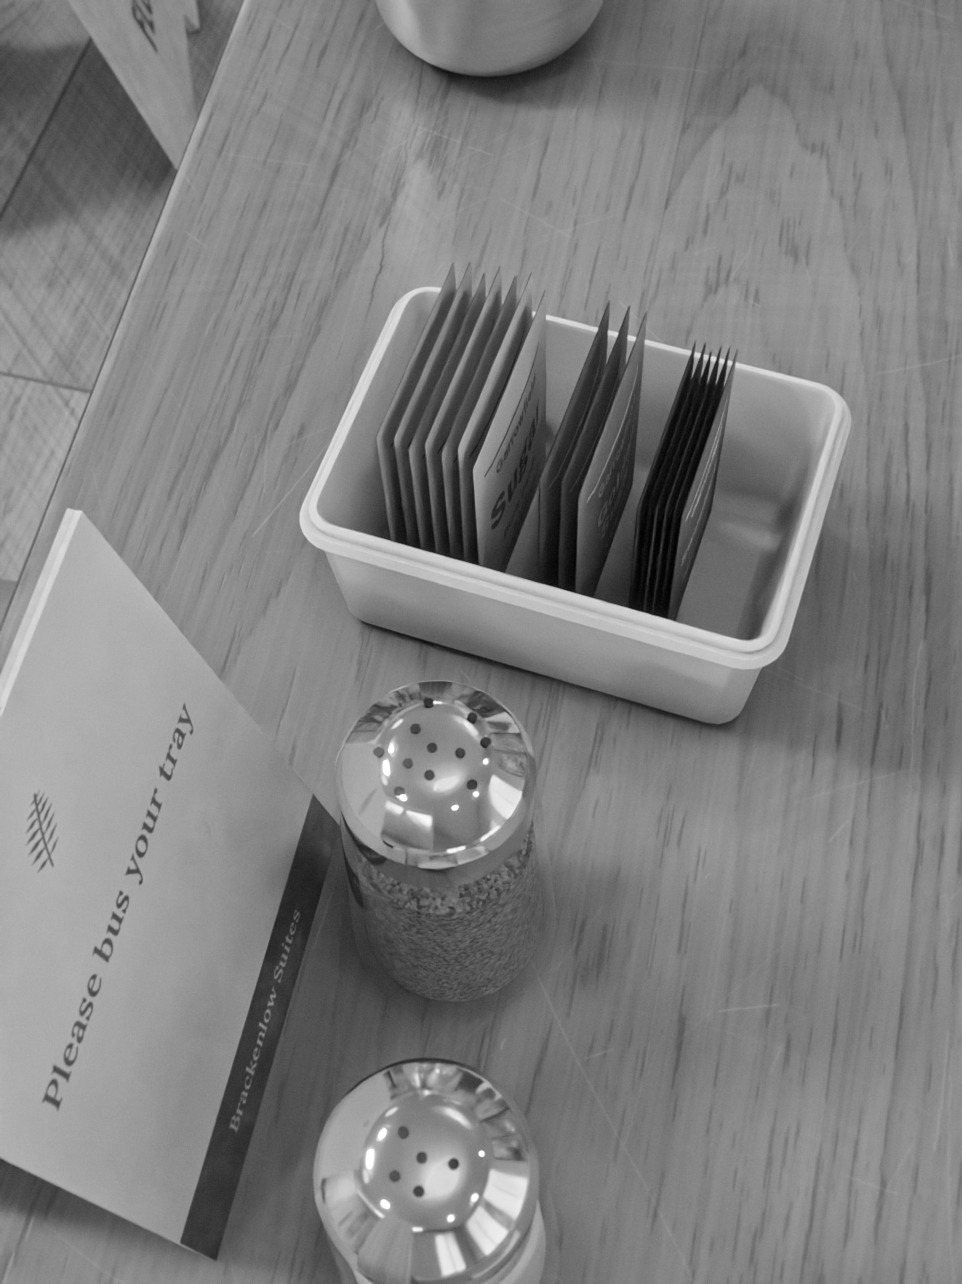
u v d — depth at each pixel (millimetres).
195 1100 307
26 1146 257
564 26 438
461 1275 240
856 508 390
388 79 459
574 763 363
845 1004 337
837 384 406
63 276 1400
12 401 1343
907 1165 322
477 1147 242
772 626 325
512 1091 331
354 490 361
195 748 298
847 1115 327
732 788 359
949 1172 321
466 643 368
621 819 357
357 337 419
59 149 1466
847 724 365
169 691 288
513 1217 242
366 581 355
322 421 407
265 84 460
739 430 369
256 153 449
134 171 1451
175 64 1403
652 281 423
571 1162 325
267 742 324
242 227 437
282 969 337
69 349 1364
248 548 392
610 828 356
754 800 358
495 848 272
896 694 368
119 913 278
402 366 371
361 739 276
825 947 342
